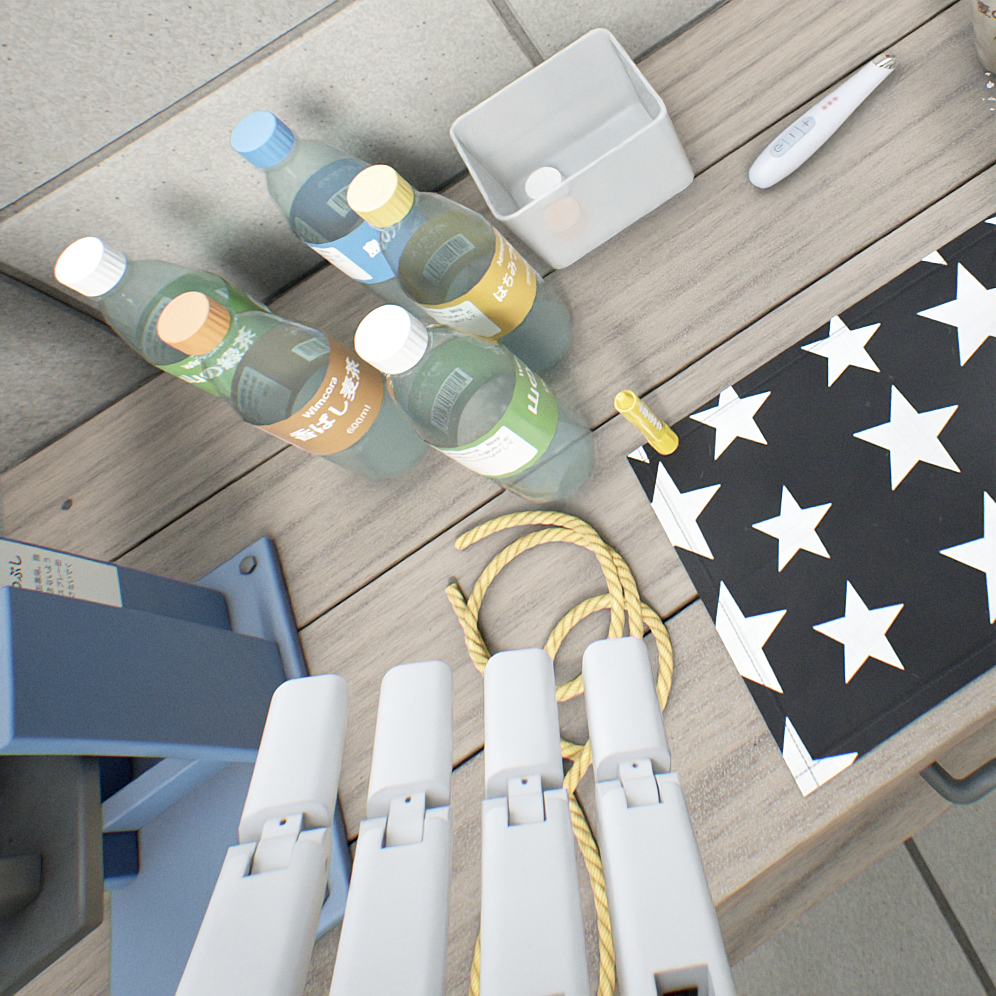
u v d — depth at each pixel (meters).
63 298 0.775
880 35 0.772
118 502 0.784
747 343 0.680
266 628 0.678
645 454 0.662
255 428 0.778
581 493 0.665
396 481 0.715
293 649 0.666
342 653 0.665
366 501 0.715
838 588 0.584
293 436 0.621
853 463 0.616
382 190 0.555
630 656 0.210
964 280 0.651
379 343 0.504
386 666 0.651
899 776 0.537
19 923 0.478
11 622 0.497
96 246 0.605
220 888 0.165
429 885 0.163
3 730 0.468
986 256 0.655
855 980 1.179
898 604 0.570
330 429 0.629
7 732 0.467
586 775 0.582
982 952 1.156
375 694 0.645
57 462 0.823
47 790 0.504
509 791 0.184
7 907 0.472
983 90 0.719
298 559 0.710
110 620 0.551
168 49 0.669
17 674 0.484
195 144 0.726
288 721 0.194
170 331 0.552
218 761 0.629
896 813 1.032
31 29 0.623
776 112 0.768
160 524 0.762
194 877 0.615
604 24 0.821
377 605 0.674
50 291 0.765
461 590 0.660
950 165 0.698
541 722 0.195
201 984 0.151
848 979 1.181
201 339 0.552
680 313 0.708
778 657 0.577
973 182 0.686
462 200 0.826
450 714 0.199
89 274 0.596
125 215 0.741
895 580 0.577
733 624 0.593
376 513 0.708
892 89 0.744
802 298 0.683
